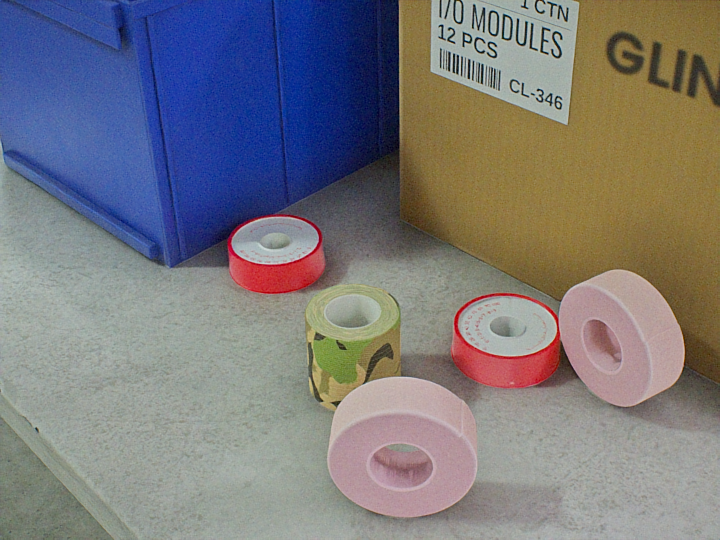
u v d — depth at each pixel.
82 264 0.695
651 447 0.546
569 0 0.547
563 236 0.621
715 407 0.569
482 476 0.532
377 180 0.774
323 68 0.716
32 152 0.768
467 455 0.484
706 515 0.508
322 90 0.724
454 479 0.493
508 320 0.609
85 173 0.719
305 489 0.528
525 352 0.582
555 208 0.617
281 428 0.564
